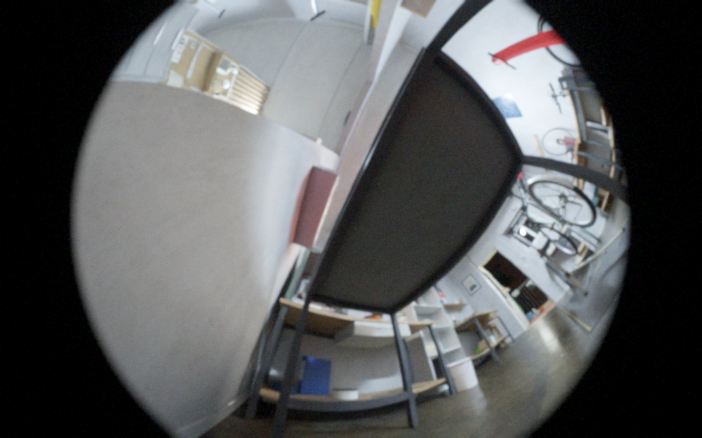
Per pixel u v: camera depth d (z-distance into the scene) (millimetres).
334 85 1394
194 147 75
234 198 183
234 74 651
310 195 670
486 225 426
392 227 481
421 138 329
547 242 353
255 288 386
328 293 702
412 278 634
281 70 1187
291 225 655
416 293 677
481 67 580
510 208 1981
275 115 1582
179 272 86
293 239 810
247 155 173
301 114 1609
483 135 290
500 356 538
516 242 1689
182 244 92
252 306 380
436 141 328
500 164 328
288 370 301
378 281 639
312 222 748
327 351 896
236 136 130
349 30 835
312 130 1744
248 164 186
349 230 489
